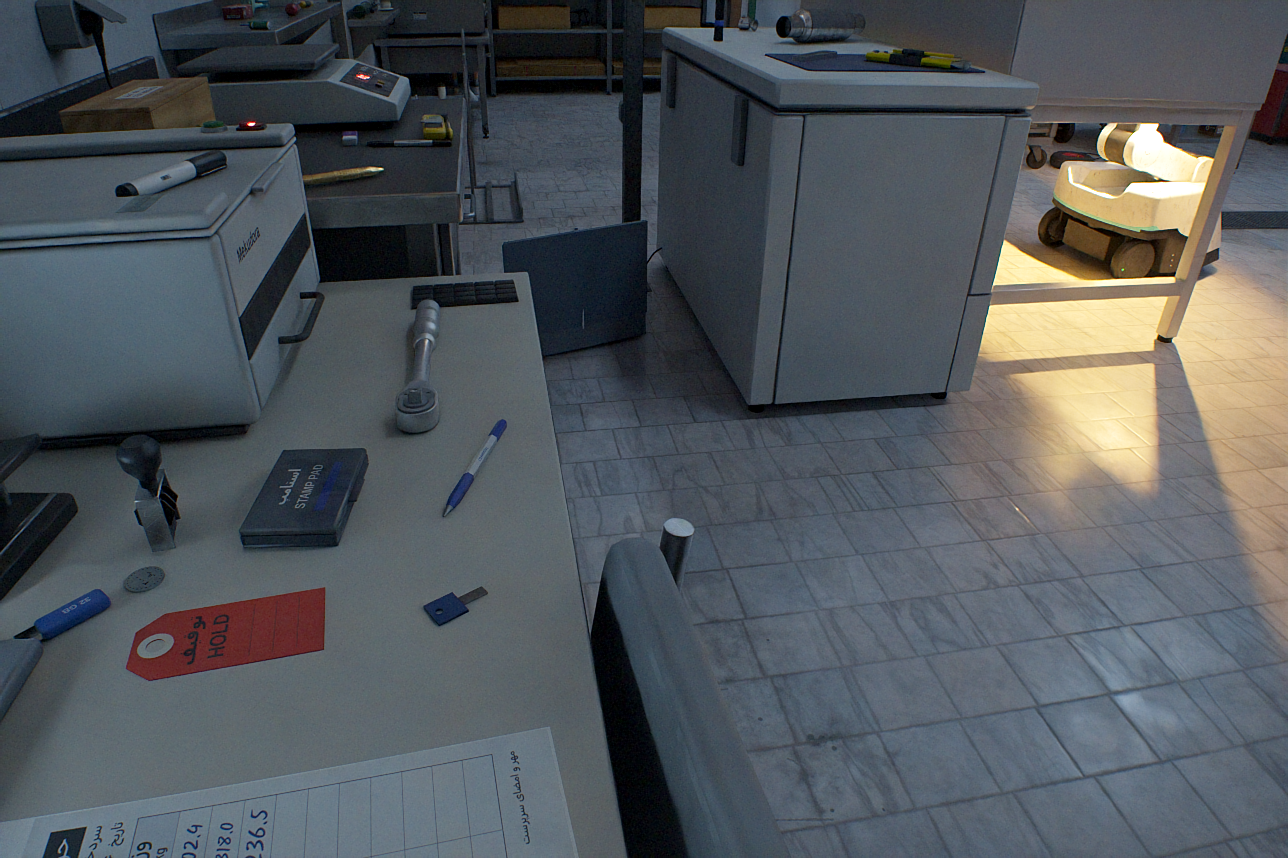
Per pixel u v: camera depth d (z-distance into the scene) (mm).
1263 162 5468
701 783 397
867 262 2065
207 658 501
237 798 419
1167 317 2737
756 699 1430
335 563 583
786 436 2192
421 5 4954
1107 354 2677
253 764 438
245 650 508
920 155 1943
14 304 629
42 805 410
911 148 1930
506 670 501
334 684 488
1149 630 1580
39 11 1159
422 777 434
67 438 697
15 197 713
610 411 2290
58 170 797
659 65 6961
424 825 410
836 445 2157
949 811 1242
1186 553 1787
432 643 519
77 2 1168
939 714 1404
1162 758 1322
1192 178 3228
